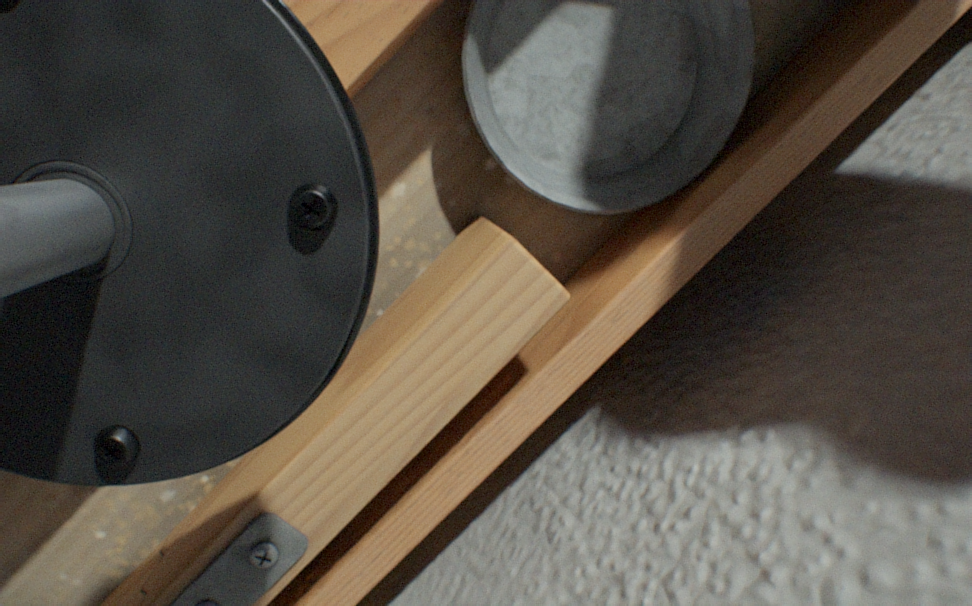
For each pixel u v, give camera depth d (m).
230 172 0.081
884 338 0.189
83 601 0.269
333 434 0.204
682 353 0.257
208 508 0.244
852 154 0.264
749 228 0.282
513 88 0.241
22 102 0.078
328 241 0.084
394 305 0.250
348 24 0.187
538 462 0.277
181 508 0.265
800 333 0.216
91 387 0.088
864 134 0.267
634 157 0.255
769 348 0.222
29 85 0.077
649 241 0.236
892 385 0.175
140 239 0.083
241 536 0.205
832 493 0.164
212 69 0.078
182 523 0.260
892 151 0.246
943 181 0.216
